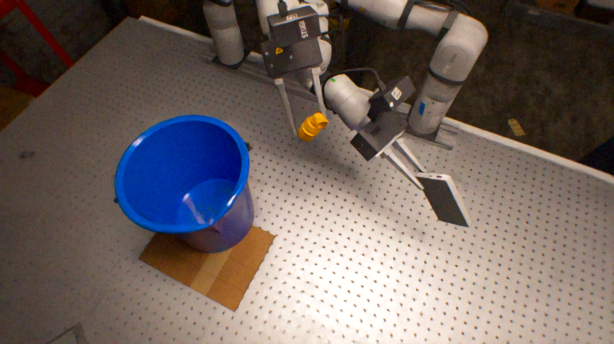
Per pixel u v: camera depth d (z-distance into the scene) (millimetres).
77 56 2159
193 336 739
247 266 811
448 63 730
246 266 811
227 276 799
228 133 688
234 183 915
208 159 834
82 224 872
